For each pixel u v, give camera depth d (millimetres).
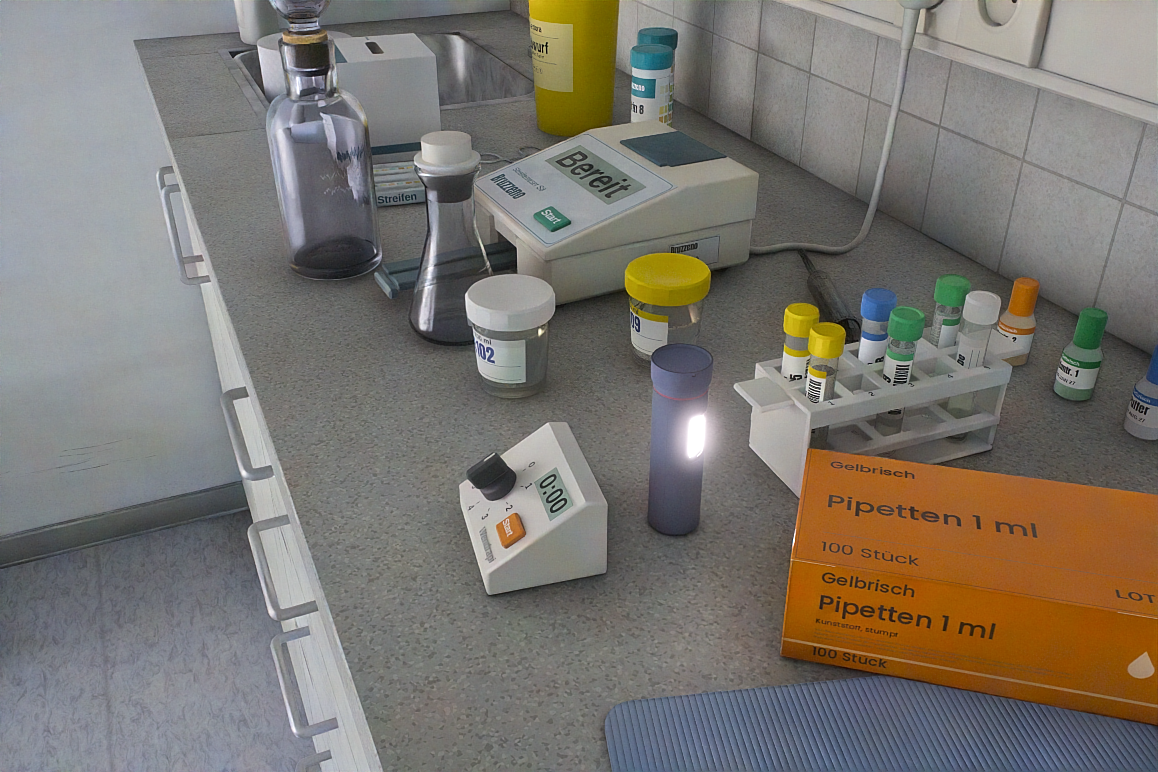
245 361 775
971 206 919
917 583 477
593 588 564
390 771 463
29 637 1794
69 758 1580
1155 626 457
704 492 638
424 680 508
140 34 1635
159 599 1872
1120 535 504
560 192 880
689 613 548
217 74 1464
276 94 1400
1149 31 671
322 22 1733
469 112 1317
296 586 1105
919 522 513
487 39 1653
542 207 866
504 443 683
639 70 1046
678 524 597
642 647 527
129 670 1729
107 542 2002
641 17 1405
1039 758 467
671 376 547
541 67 1203
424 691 502
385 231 987
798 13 1089
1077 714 488
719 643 529
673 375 547
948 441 678
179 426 1966
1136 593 468
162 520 2031
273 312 843
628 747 470
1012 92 852
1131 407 687
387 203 1040
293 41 813
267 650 1765
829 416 606
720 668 515
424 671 513
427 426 700
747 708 489
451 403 725
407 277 845
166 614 1840
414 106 1131
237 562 1957
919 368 655
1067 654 474
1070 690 484
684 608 551
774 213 1028
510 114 1310
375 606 552
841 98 1052
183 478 2019
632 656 521
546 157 941
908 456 664
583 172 899
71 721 1639
